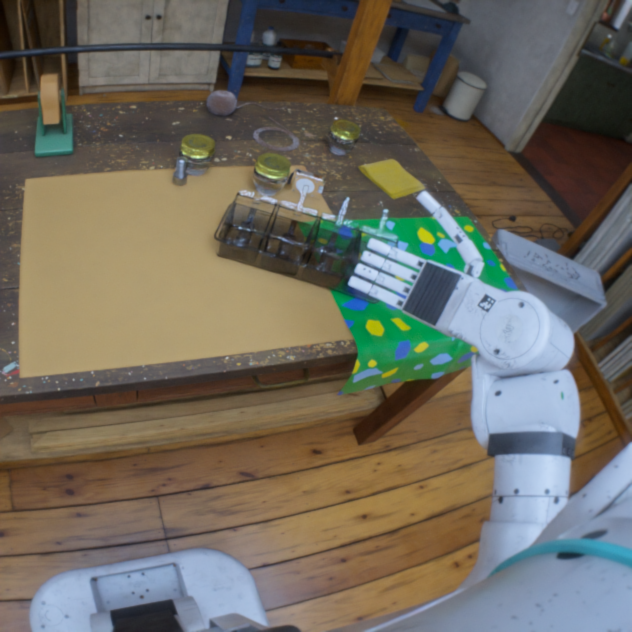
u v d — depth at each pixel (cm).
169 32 254.8
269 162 95.5
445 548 137.6
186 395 88.3
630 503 11.3
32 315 75.7
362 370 81.3
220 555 99.7
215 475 148.3
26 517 131.6
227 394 143.1
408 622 9.0
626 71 308.8
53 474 141.6
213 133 113.9
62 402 80.7
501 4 275.3
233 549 133.7
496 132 321.3
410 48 342.9
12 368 69.4
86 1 225.5
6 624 109.6
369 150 118.7
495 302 42.9
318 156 113.2
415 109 325.8
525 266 172.1
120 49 120.7
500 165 297.4
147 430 127.4
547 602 7.3
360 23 112.1
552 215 269.8
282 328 79.8
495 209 260.8
